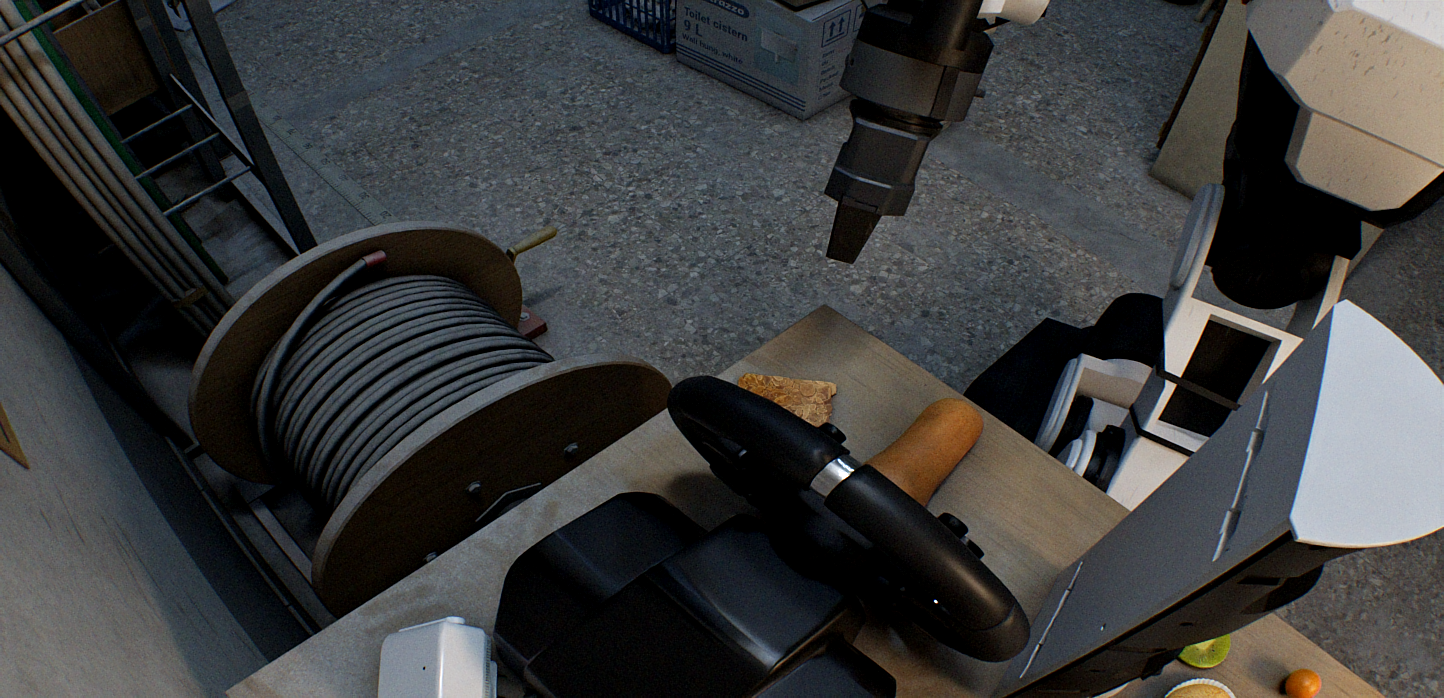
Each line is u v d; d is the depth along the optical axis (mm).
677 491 702
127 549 720
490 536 674
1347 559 1400
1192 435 884
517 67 2344
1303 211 725
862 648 616
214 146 2083
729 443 568
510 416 1039
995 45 2443
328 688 585
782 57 2068
